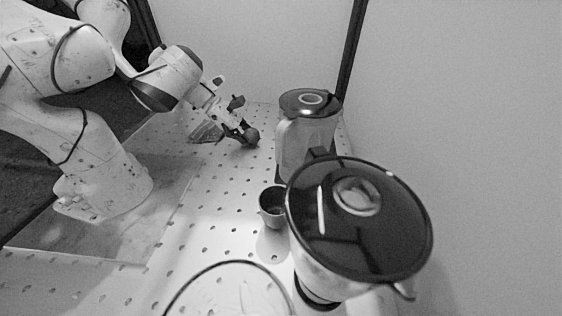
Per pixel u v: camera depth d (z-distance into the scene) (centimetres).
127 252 41.2
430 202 29.2
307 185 22.2
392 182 22.6
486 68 22.0
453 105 26.2
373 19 58.0
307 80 86.2
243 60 83.4
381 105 48.3
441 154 27.7
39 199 135.5
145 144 70.6
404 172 36.4
